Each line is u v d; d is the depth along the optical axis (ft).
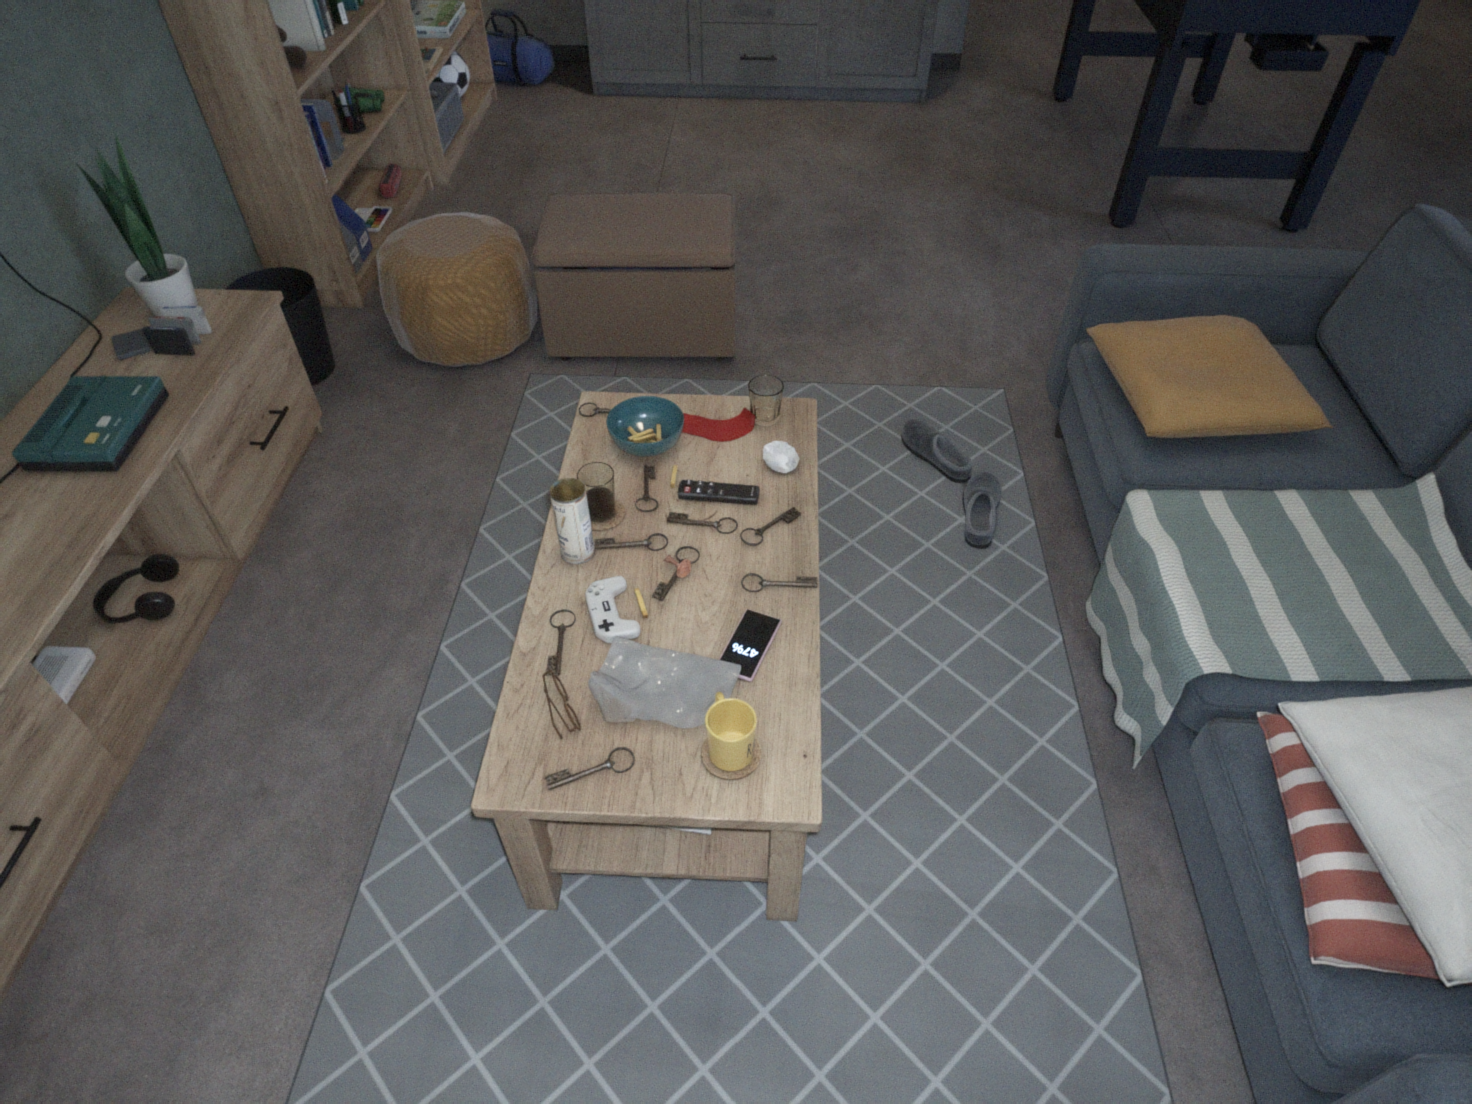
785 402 7.381
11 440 6.868
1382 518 6.428
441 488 8.773
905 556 8.183
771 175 13.193
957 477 8.764
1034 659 7.430
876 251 11.778
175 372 7.442
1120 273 7.784
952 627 7.646
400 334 9.838
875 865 6.259
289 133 9.423
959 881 6.187
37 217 7.318
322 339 9.658
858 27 14.148
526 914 6.023
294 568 8.077
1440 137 14.167
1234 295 7.818
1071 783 6.684
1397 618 5.824
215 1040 5.524
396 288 9.345
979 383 9.922
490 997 5.677
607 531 6.403
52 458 6.531
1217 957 5.360
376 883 6.158
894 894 6.125
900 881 6.185
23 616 5.741
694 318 9.675
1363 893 4.287
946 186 12.992
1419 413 6.604
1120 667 6.535
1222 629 5.745
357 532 8.376
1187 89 15.383
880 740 6.917
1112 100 15.059
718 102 14.924
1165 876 6.238
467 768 6.741
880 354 10.271
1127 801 6.611
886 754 6.837
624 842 5.867
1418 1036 4.256
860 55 14.425
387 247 9.547
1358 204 12.695
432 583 7.968
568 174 13.182
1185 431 6.783
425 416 9.498
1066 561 8.180
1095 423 7.427
